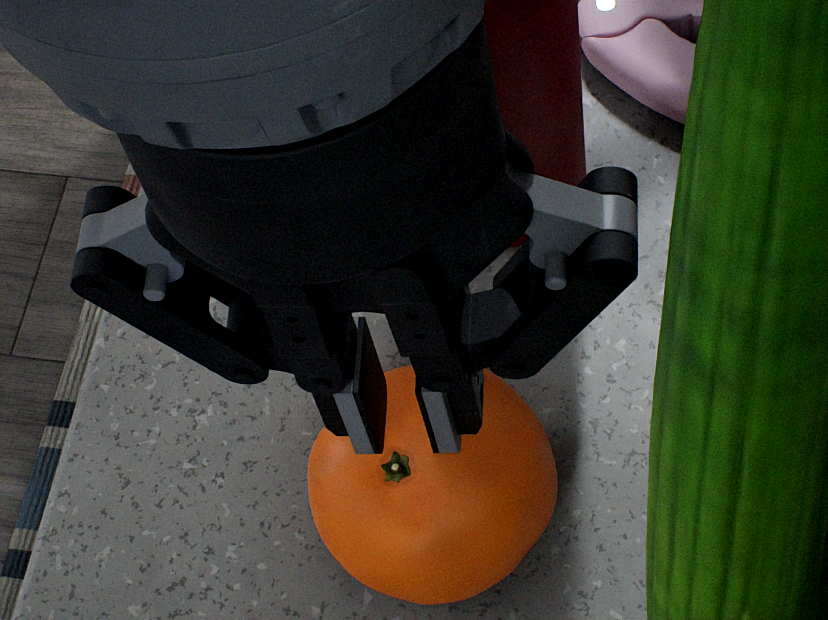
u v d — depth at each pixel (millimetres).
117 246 405
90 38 268
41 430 1602
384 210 336
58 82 290
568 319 406
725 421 173
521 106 503
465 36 299
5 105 1774
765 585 205
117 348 574
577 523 526
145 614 531
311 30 268
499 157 366
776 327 157
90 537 544
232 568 534
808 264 149
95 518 547
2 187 1729
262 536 537
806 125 134
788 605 214
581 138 551
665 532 205
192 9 258
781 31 126
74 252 1684
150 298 409
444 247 385
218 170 320
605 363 549
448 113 330
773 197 142
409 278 380
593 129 588
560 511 529
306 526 537
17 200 1720
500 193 370
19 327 1654
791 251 148
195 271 425
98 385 568
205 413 559
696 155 144
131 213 402
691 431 179
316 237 337
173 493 548
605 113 591
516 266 425
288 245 339
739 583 205
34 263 1684
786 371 164
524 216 377
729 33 130
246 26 263
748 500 186
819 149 136
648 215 571
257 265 347
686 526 198
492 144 358
